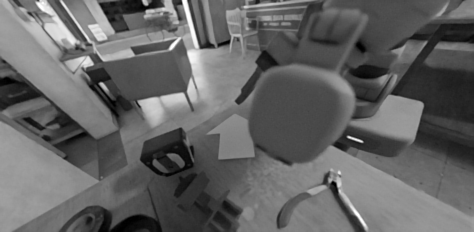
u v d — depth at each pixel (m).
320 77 0.073
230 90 2.079
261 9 2.793
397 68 1.932
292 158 0.096
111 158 1.365
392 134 0.427
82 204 0.234
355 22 0.078
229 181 0.230
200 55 3.734
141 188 0.241
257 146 0.116
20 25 0.997
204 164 0.261
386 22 0.108
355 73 0.447
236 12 3.032
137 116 1.874
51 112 2.077
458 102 1.046
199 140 0.309
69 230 0.192
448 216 0.164
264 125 0.100
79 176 0.638
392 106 0.514
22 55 1.058
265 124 0.099
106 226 0.197
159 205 0.216
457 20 0.656
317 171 0.224
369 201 0.185
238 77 2.384
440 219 0.163
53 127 1.575
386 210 0.176
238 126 0.324
